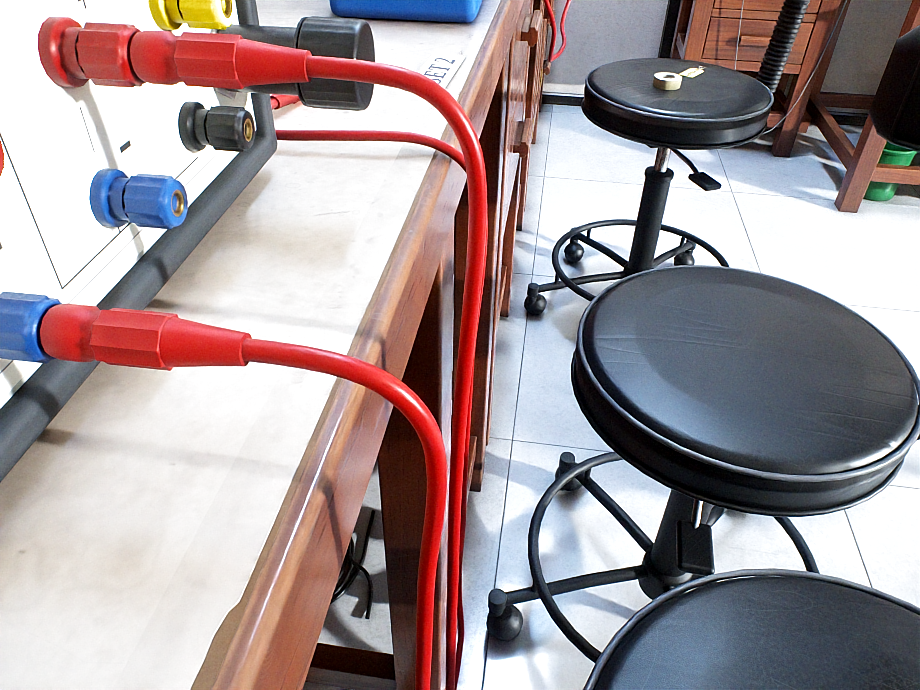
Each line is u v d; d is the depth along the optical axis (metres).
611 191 2.211
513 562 1.141
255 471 0.142
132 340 0.114
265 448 0.147
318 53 0.194
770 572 0.552
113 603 0.118
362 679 0.854
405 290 0.203
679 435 0.662
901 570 1.141
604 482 1.277
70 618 0.116
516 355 1.560
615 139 2.544
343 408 0.158
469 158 0.140
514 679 0.991
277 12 0.430
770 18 2.187
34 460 0.143
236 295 0.191
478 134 0.355
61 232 0.145
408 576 0.680
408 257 0.210
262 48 0.132
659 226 1.553
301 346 0.116
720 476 0.649
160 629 0.115
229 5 0.174
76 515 0.132
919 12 1.776
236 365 0.116
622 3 2.578
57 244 0.144
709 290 0.844
